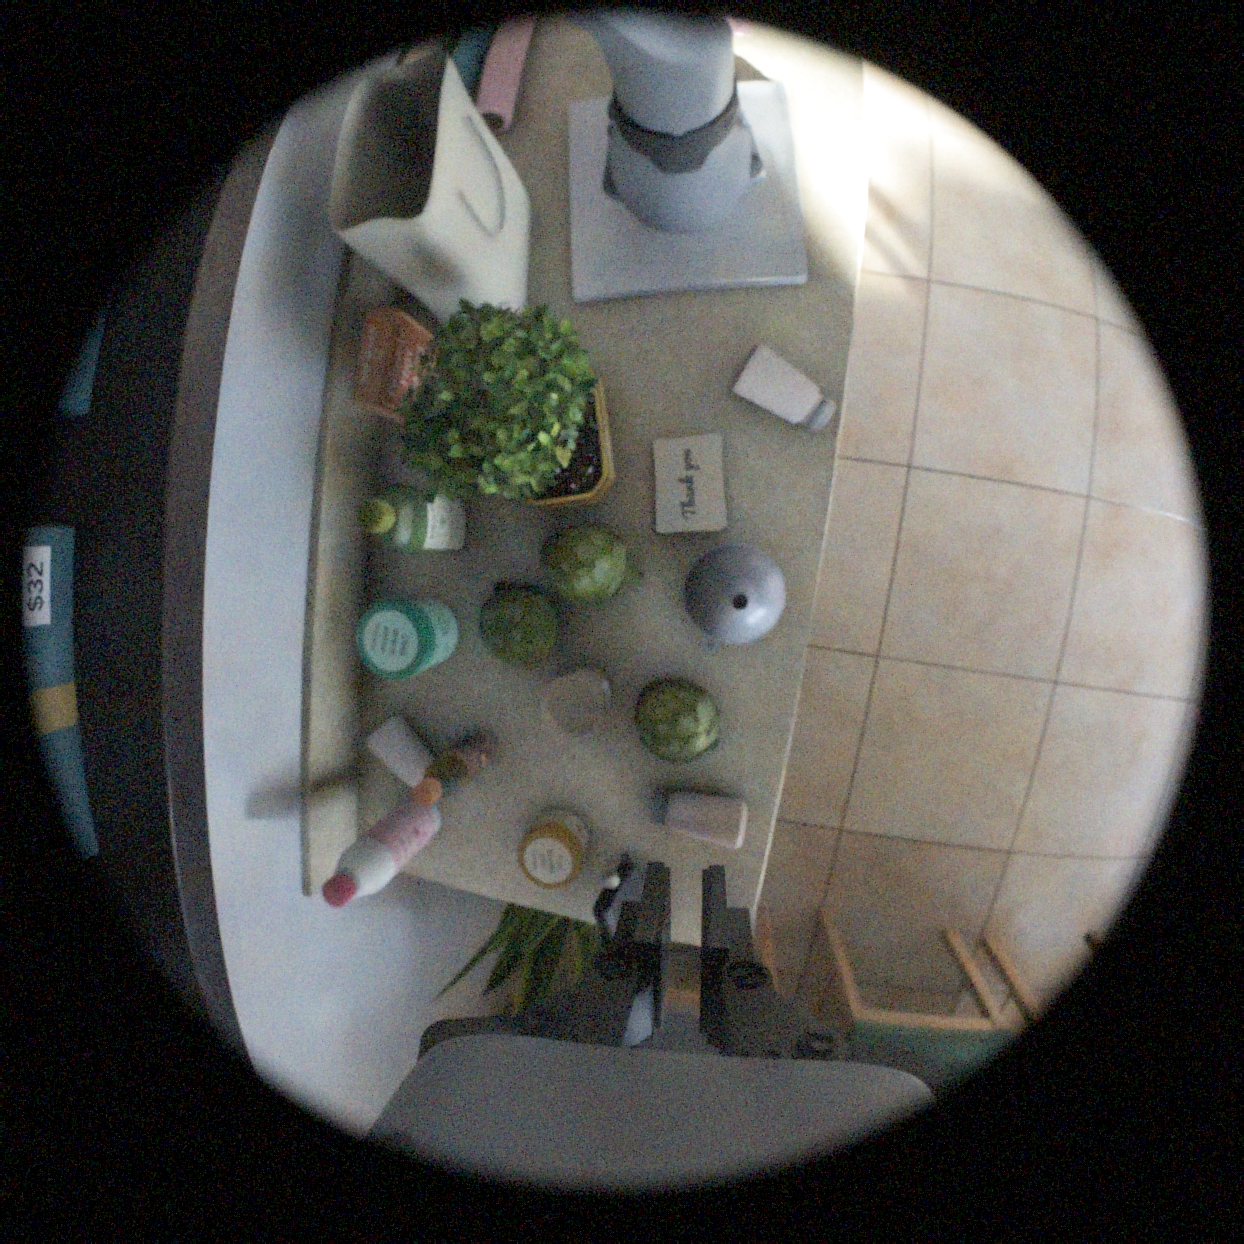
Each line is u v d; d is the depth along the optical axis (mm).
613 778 644
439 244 425
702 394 586
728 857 628
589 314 599
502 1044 90
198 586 203
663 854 642
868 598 1420
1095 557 1300
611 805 647
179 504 188
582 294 582
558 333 447
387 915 859
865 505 1400
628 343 594
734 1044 95
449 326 414
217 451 438
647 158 463
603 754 643
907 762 1438
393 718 655
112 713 197
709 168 473
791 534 583
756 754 611
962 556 1367
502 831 676
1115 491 1273
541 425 415
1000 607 1360
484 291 513
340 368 556
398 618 581
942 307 1315
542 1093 78
